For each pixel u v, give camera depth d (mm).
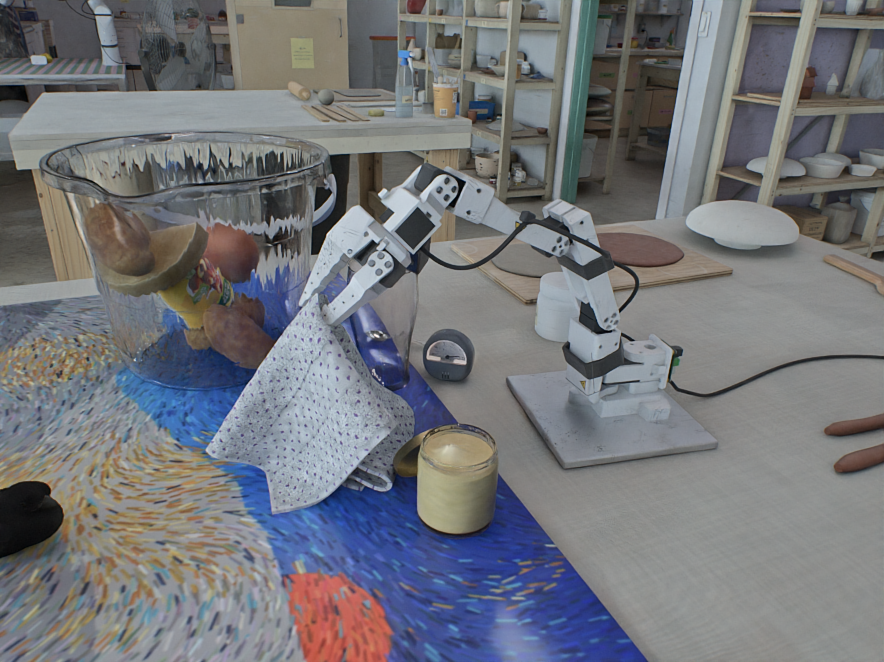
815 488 680
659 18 7770
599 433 738
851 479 695
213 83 4409
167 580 541
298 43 5819
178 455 690
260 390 606
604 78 7044
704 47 3381
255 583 541
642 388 775
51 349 888
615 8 7317
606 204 4820
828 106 3192
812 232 3634
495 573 559
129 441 709
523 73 4747
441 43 5529
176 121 2611
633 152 6301
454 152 2966
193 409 769
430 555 575
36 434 715
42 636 490
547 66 4681
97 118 2617
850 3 3071
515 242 1336
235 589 535
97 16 5177
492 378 863
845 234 3704
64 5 12390
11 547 542
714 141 3544
